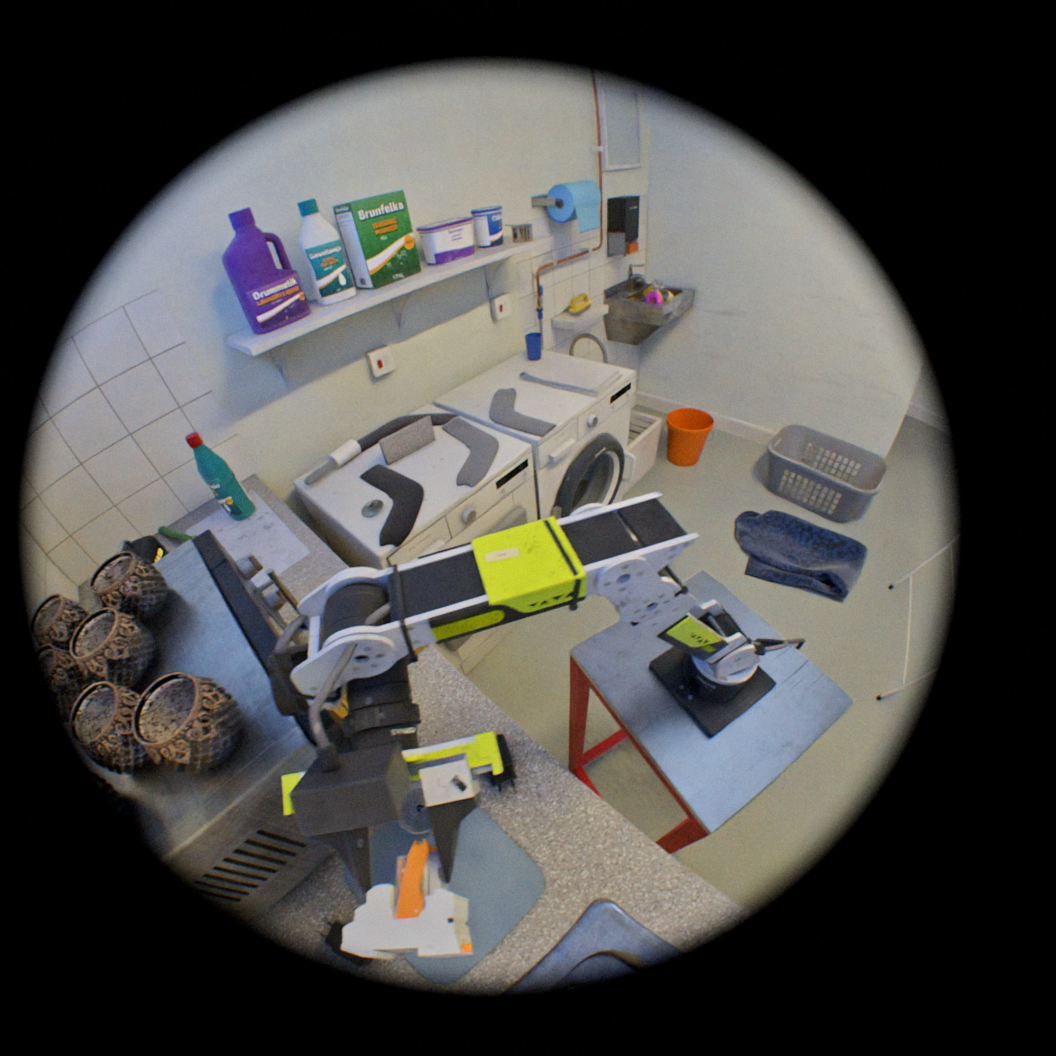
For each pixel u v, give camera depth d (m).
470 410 1.497
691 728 0.579
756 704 0.585
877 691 1.318
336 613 0.301
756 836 1.098
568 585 0.301
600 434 1.596
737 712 0.569
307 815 0.235
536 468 1.378
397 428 1.462
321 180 1.036
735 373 2.350
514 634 1.762
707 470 2.350
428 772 0.307
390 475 1.251
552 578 0.301
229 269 0.870
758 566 1.812
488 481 1.202
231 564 0.593
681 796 0.519
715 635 0.437
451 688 0.681
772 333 2.067
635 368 2.789
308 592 0.883
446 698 0.670
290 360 1.219
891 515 1.893
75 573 1.000
